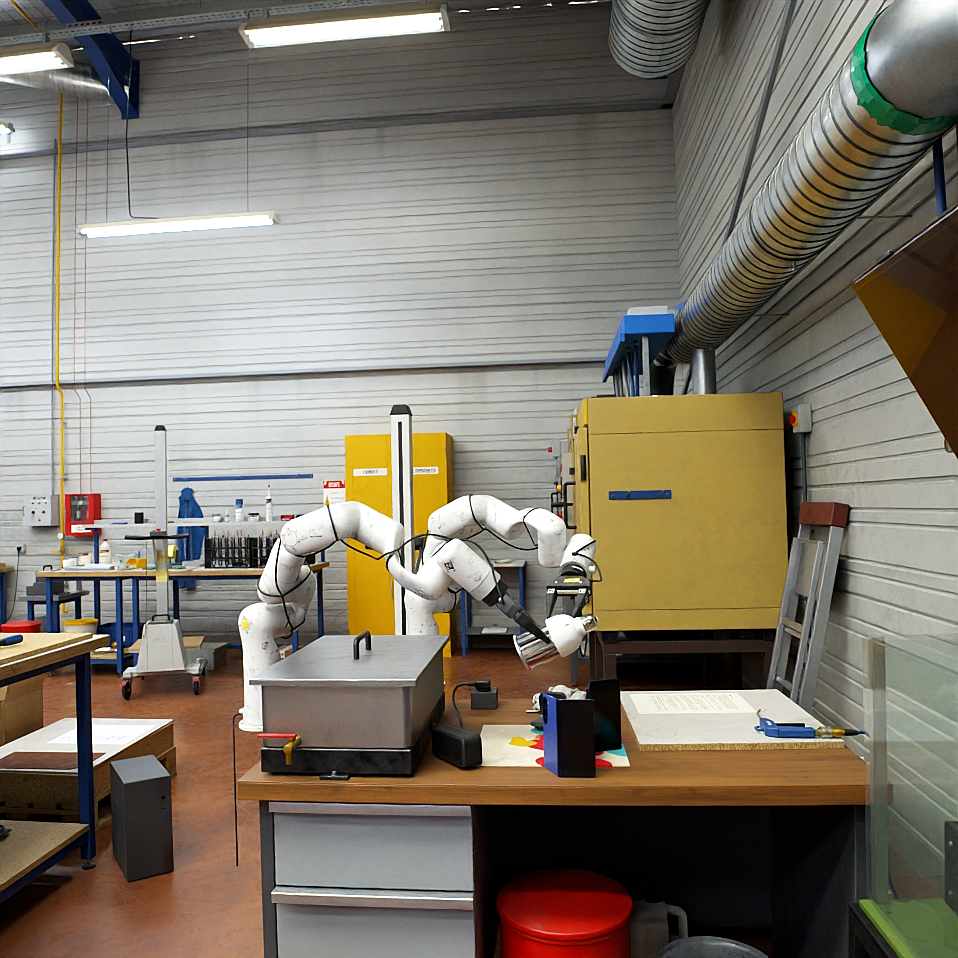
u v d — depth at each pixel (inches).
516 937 65.52
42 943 91.40
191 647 228.32
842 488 130.46
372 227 294.74
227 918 97.63
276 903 64.20
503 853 86.83
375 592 272.03
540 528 79.72
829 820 65.93
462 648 267.31
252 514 267.77
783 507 149.08
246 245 299.20
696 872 84.81
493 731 75.81
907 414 105.57
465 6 290.61
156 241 302.72
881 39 62.35
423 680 70.08
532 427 287.04
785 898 78.96
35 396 305.72
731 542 149.81
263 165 299.71
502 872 86.78
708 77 222.33
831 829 65.44
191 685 232.37
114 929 94.84
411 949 63.02
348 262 295.23
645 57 198.72
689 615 150.17
